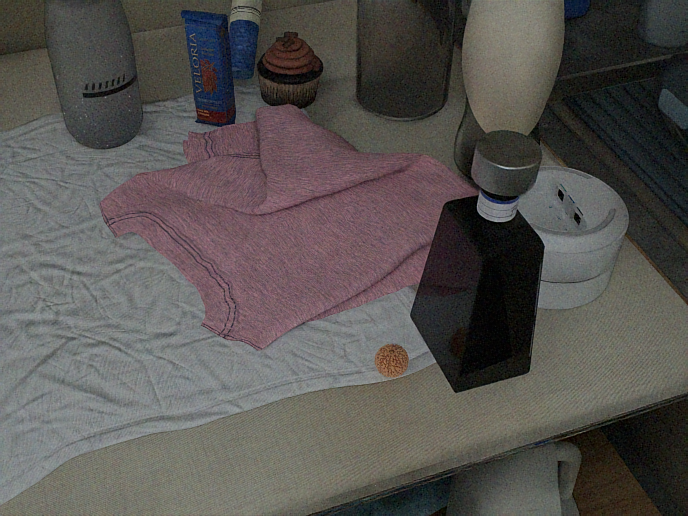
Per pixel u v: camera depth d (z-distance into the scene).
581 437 1.381
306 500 0.590
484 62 0.722
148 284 0.715
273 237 0.734
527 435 0.636
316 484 0.590
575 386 0.648
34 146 0.844
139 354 0.662
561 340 0.680
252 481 0.587
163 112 0.888
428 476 0.624
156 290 0.710
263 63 0.876
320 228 0.746
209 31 0.796
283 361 0.660
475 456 0.629
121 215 0.767
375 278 0.705
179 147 0.845
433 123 0.883
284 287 0.700
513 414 0.631
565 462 1.103
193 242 0.748
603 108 0.912
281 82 0.863
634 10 1.086
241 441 0.609
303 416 0.625
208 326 0.681
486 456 0.635
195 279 0.718
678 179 0.828
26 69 0.942
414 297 0.708
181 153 0.839
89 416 0.619
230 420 0.621
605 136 0.881
